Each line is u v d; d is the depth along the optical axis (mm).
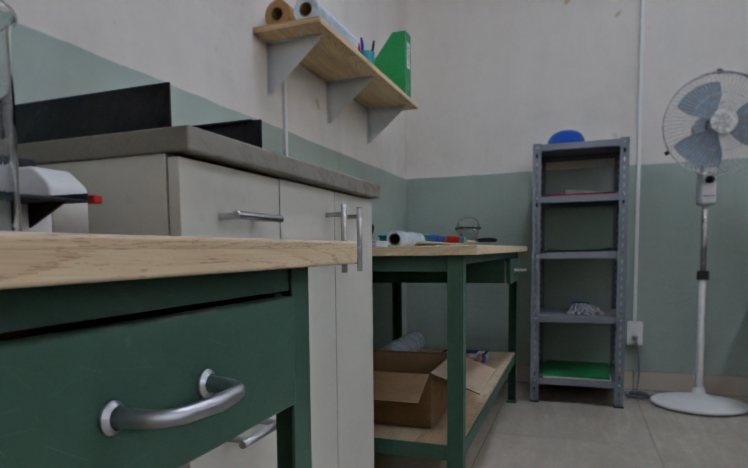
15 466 287
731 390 2974
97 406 336
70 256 280
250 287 525
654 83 2997
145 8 1382
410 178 3502
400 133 3384
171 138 761
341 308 1310
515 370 2902
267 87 1928
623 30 3029
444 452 1556
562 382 2875
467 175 3378
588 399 2959
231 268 411
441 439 1603
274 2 1843
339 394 1308
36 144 848
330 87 2383
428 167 3457
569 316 2838
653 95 3002
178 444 406
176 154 784
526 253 3293
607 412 2720
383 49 2699
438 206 3454
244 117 1800
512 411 2764
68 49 1176
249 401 494
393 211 3281
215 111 1655
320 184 1161
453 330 1517
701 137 2630
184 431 412
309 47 1874
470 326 3442
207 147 790
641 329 3073
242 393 398
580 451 2206
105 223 818
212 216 840
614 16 3038
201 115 1594
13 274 252
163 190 777
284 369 553
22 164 716
